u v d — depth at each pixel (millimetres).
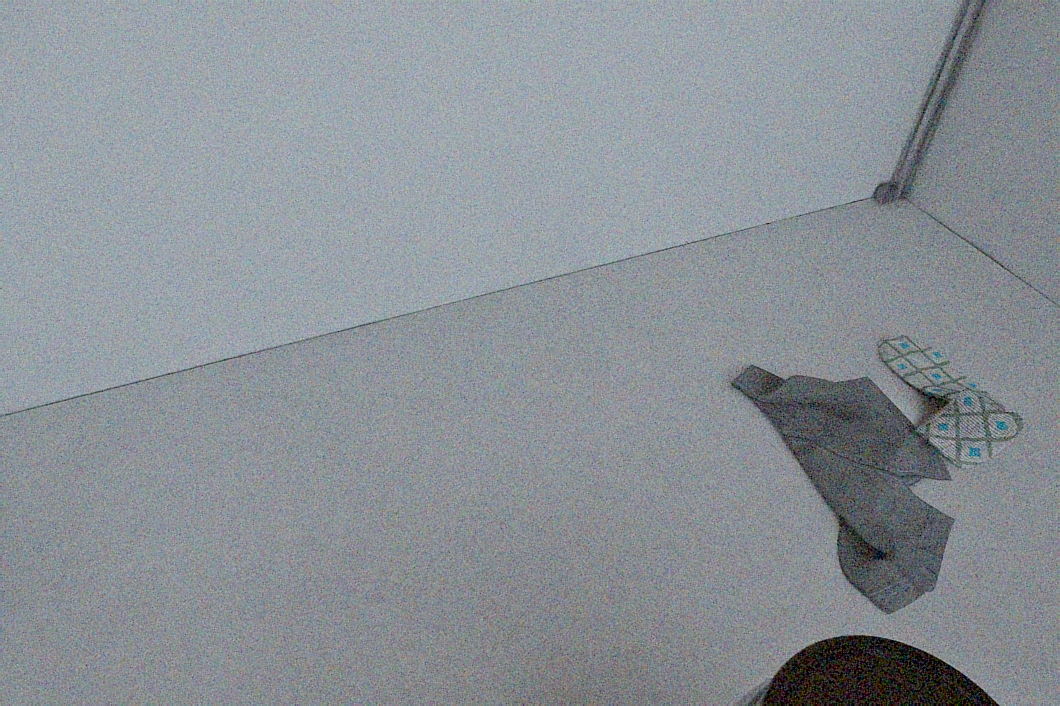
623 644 517
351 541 581
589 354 738
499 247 773
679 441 653
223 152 594
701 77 721
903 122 876
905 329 761
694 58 703
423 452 647
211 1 518
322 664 509
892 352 725
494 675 502
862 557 556
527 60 639
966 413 634
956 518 590
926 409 678
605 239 824
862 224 906
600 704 487
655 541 578
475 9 591
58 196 569
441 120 647
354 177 654
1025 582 548
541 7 611
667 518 594
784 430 647
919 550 563
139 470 636
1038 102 749
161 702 491
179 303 675
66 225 587
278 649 517
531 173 723
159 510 605
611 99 699
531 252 795
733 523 589
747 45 715
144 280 646
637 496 610
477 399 694
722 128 776
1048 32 721
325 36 562
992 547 570
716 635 521
